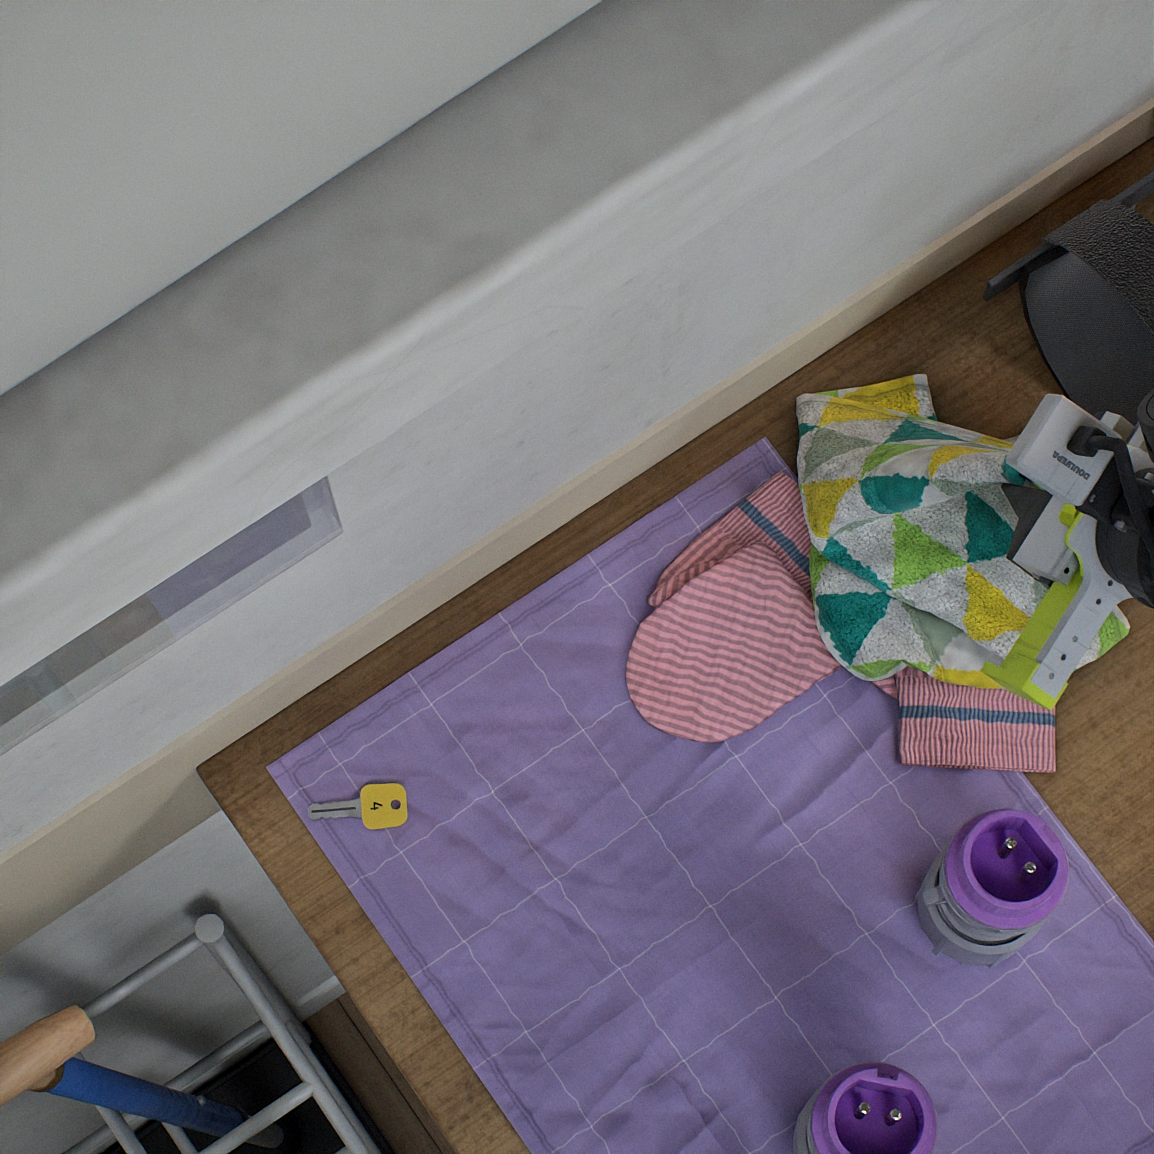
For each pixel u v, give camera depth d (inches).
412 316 10.05
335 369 10.00
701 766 60.50
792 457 62.32
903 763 60.32
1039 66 55.44
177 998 80.81
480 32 9.81
